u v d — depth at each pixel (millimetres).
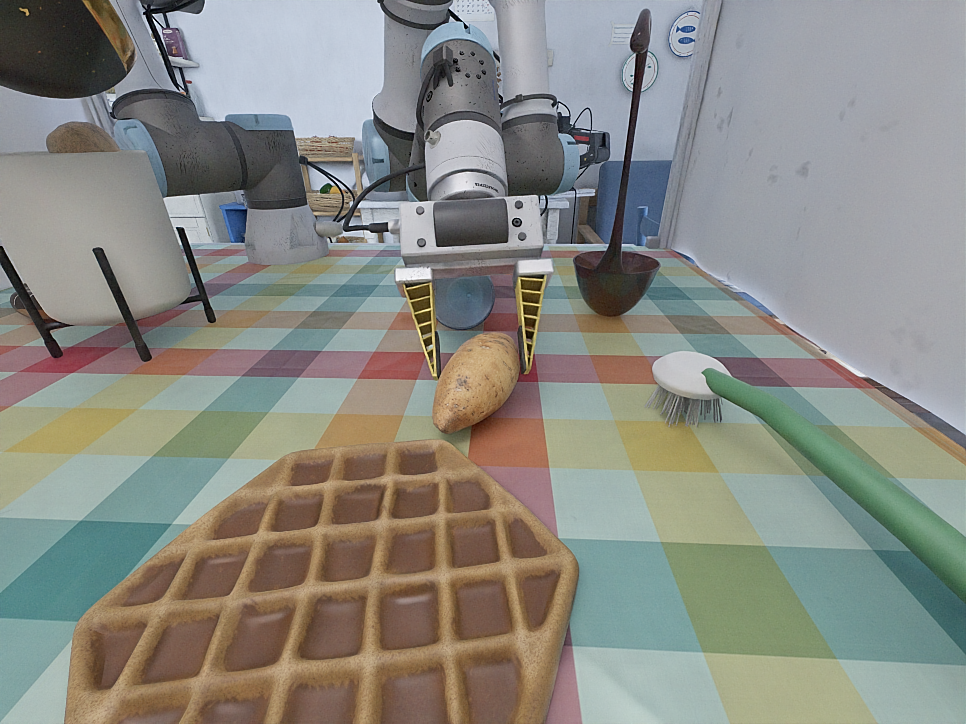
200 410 303
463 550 184
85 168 310
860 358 345
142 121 503
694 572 188
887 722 139
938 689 148
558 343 397
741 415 293
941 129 282
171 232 383
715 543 201
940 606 173
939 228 284
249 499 206
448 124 302
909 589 180
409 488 214
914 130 301
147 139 495
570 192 2166
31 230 310
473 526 193
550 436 274
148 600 165
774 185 468
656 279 572
